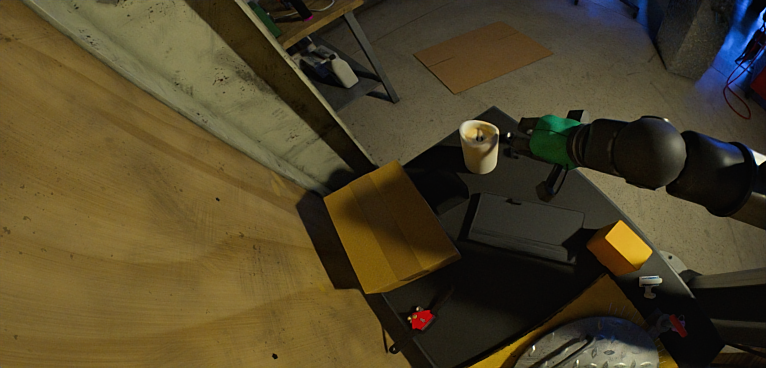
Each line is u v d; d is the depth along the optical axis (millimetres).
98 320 114
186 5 351
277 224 520
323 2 1195
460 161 607
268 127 702
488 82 1609
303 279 445
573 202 469
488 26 1861
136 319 146
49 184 133
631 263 313
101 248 159
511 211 497
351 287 586
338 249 708
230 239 354
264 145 744
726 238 628
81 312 105
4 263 63
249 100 605
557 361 317
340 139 888
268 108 654
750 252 503
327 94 1738
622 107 1182
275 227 503
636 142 154
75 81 207
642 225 909
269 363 231
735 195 97
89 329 101
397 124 1708
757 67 544
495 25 1840
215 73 502
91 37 248
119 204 209
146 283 182
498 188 546
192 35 407
